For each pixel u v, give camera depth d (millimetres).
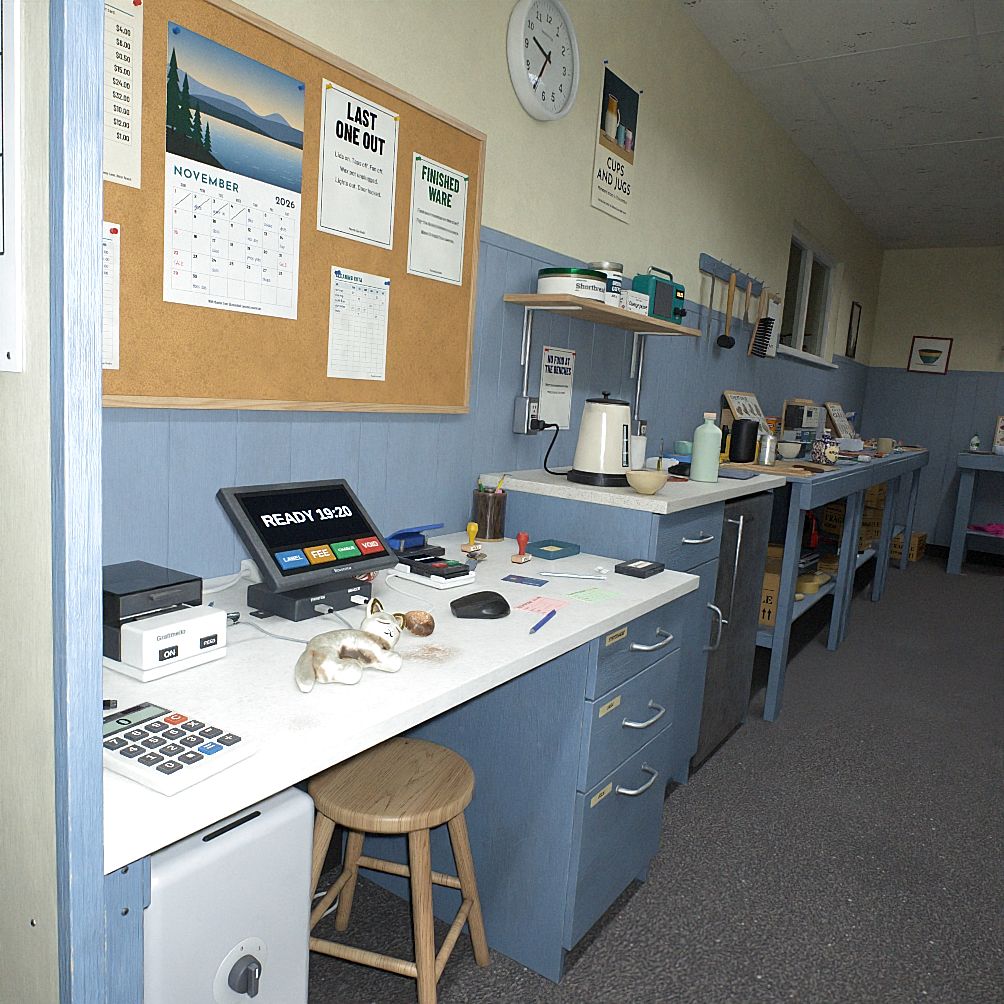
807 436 4128
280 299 1457
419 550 1703
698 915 1732
